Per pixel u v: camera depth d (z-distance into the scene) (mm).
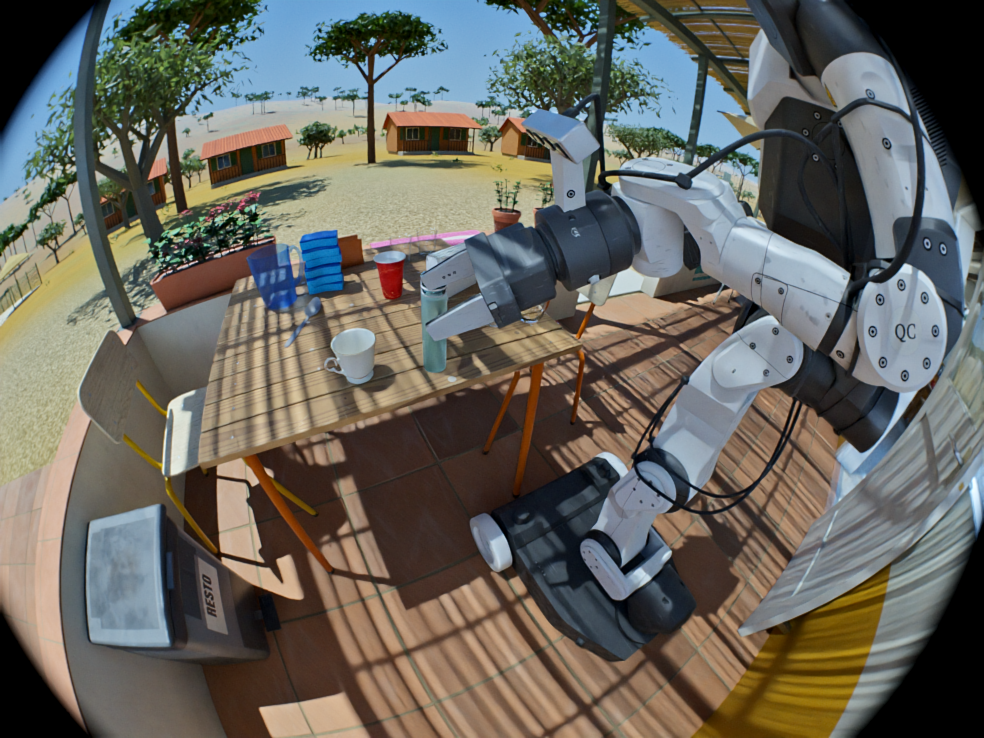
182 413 771
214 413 467
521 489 1206
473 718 556
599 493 990
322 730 451
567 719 540
